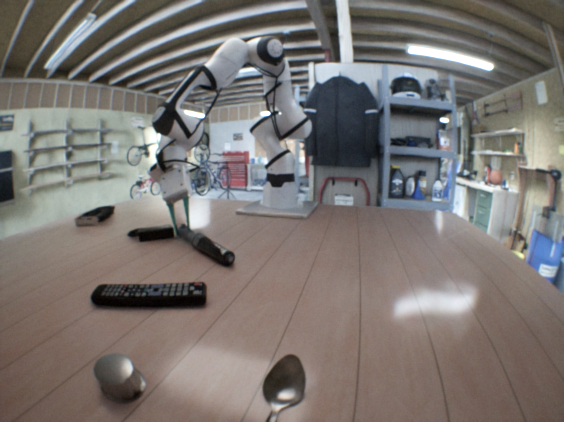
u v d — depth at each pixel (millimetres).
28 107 2081
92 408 114
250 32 3038
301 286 418
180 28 2684
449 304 319
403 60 3591
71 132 3096
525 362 136
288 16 2784
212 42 3220
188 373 210
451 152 1365
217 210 1018
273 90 852
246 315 331
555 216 1095
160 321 295
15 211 2140
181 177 663
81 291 321
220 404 175
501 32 1530
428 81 1484
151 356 223
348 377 213
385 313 324
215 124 8410
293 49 4033
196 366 223
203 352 248
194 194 7380
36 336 164
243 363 236
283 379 210
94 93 3687
